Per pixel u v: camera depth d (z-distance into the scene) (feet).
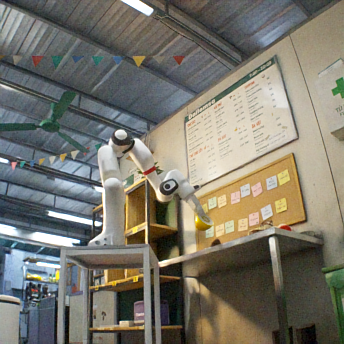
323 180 5.957
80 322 12.844
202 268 6.722
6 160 14.308
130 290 9.527
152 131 10.994
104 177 6.069
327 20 6.658
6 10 8.483
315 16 6.935
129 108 13.334
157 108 13.536
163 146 10.270
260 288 6.387
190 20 9.295
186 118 9.674
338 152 5.846
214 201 7.952
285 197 6.474
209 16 9.370
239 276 6.863
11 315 6.163
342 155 5.768
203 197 8.282
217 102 8.800
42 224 26.053
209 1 8.886
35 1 8.434
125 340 9.256
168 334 7.983
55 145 15.775
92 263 5.919
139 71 11.486
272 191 6.753
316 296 5.446
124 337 9.330
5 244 26.961
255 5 8.960
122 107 13.369
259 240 4.969
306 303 5.550
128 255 5.406
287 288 5.933
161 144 10.383
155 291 5.762
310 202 6.057
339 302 3.843
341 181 5.666
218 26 9.763
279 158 6.804
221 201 7.776
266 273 6.382
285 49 7.442
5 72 10.858
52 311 16.683
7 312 6.102
